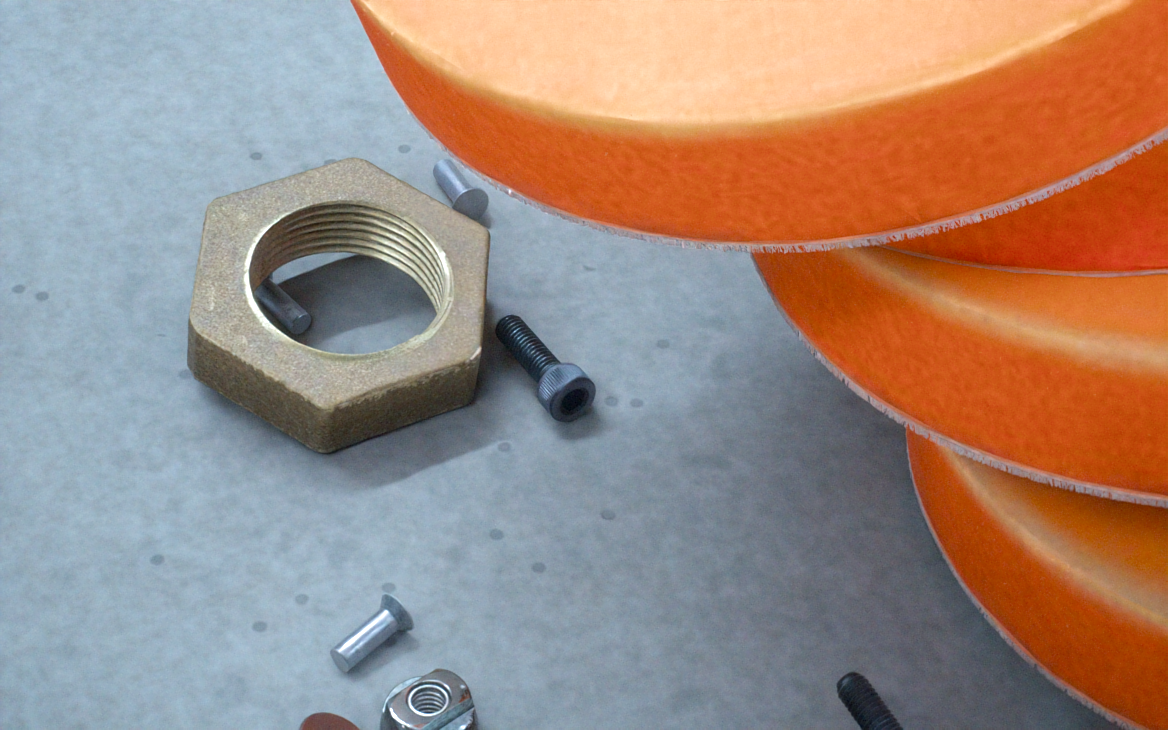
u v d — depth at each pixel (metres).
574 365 0.529
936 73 0.393
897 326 0.446
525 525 0.514
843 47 0.400
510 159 0.426
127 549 0.510
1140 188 0.426
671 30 0.410
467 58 0.417
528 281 0.555
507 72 0.414
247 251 0.533
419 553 0.510
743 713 0.487
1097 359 0.427
